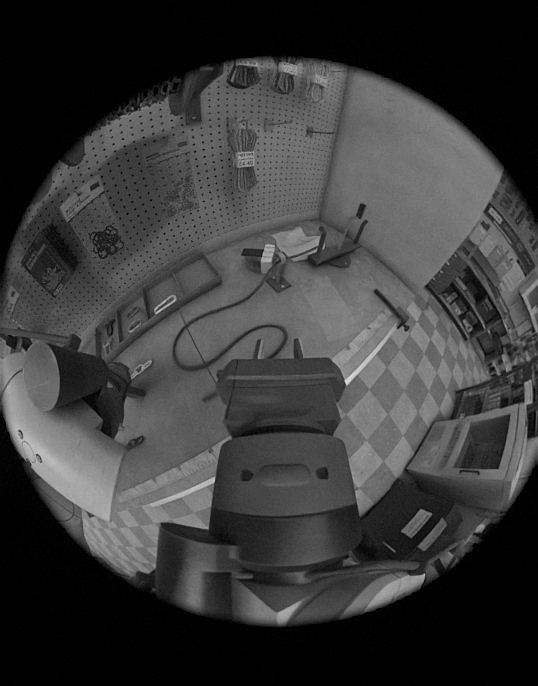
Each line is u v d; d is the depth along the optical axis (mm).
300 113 147
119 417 108
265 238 561
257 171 338
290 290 450
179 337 373
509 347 734
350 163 342
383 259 559
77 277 193
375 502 750
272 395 115
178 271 462
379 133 147
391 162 227
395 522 415
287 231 590
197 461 257
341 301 446
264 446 67
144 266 376
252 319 404
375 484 834
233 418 98
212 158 229
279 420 90
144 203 225
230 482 55
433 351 1368
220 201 375
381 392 1171
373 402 1136
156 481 215
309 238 536
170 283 442
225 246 532
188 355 356
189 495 744
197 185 284
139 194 193
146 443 255
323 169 420
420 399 1140
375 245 549
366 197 422
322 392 116
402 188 281
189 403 311
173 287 435
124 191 152
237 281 455
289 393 116
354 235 602
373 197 399
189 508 684
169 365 341
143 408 290
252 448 67
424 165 144
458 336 1516
